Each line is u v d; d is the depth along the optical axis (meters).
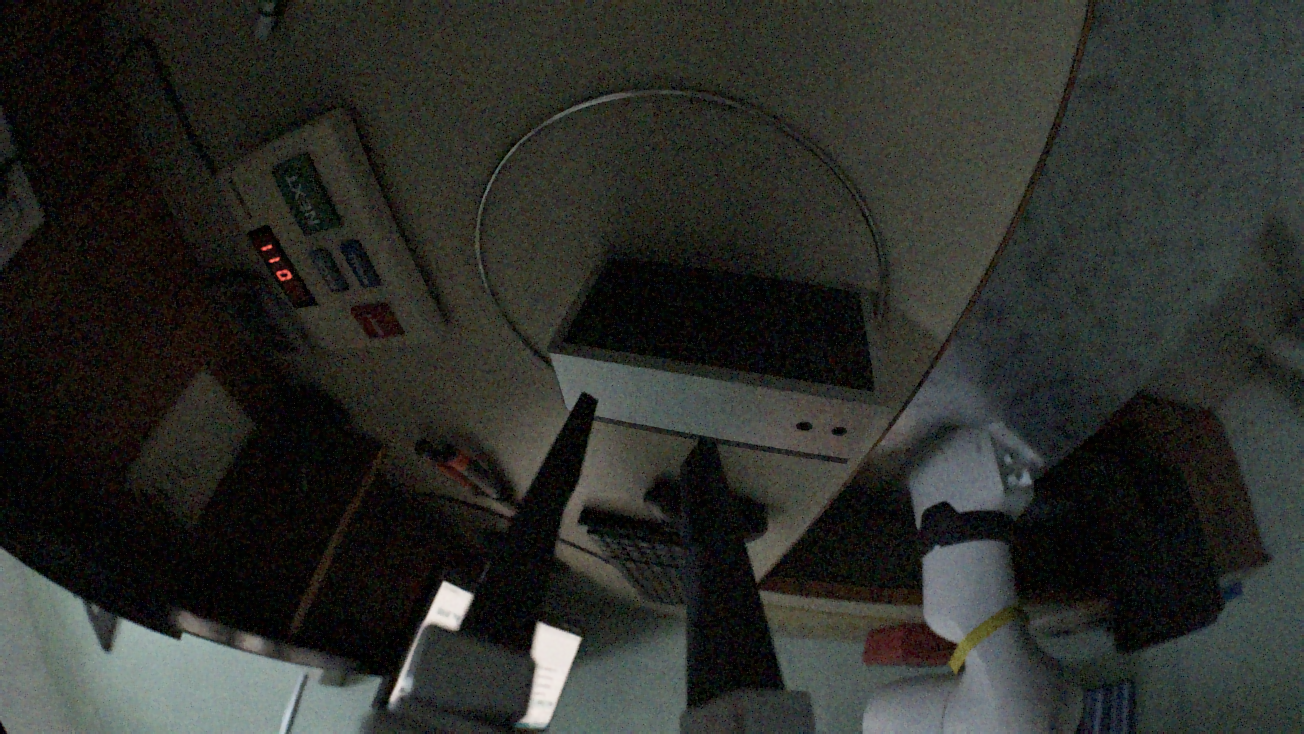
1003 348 0.332
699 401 0.145
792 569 1.107
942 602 0.341
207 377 0.322
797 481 0.303
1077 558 0.917
